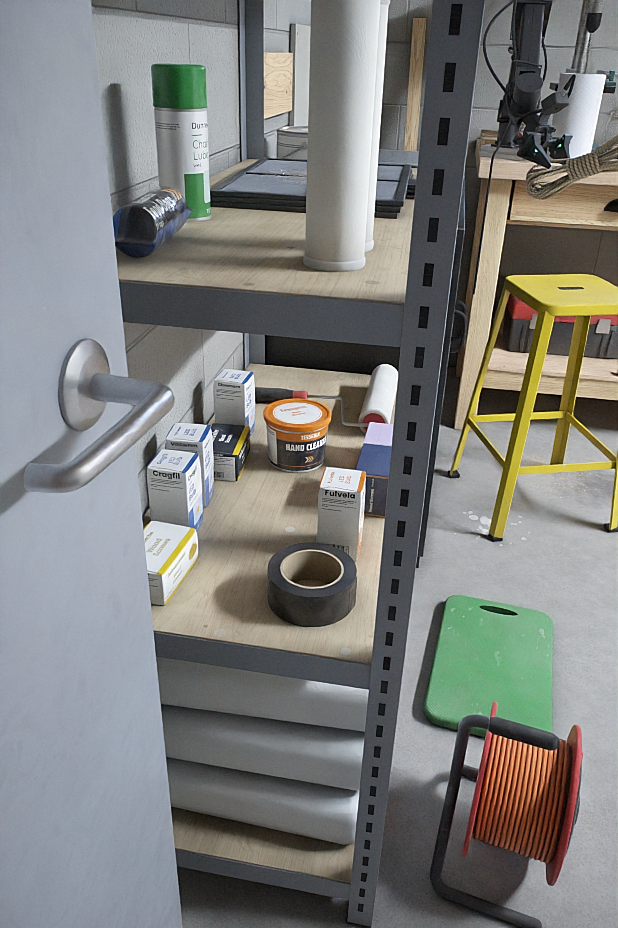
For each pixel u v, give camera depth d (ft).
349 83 2.174
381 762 3.103
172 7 3.406
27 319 1.439
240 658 2.972
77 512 1.738
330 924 3.710
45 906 1.872
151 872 2.620
